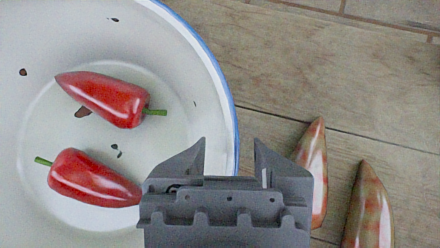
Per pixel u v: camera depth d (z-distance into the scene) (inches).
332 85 13.19
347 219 12.02
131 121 11.82
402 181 12.72
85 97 12.07
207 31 13.64
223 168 10.07
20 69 12.56
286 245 5.40
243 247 5.27
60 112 13.50
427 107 12.93
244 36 13.54
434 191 12.63
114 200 11.94
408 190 12.68
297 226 5.41
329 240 12.66
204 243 5.44
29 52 12.32
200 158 8.07
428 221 12.55
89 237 12.83
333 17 43.87
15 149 13.29
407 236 12.53
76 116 13.46
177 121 13.24
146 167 13.13
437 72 13.03
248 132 13.17
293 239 5.37
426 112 12.91
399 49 13.19
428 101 12.95
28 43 12.07
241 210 5.43
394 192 12.70
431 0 43.43
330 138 13.00
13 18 11.22
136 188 12.51
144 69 13.45
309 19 13.48
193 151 7.63
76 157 11.96
